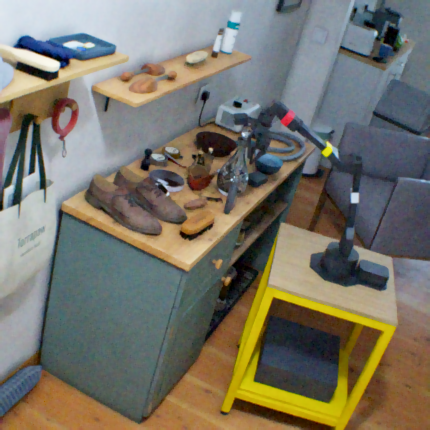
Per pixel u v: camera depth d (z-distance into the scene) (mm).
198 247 2226
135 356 2363
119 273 2263
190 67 2565
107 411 2490
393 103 4533
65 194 2292
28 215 1935
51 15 1776
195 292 2342
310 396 2611
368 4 5896
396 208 3378
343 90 4900
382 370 3139
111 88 2155
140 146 2704
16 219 1866
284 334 2774
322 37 4160
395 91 4561
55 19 1802
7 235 1857
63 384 2549
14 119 1799
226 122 3172
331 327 3349
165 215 2310
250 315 2939
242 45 3306
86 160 2331
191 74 2491
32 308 2402
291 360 2636
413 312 3664
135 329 2320
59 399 2474
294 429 2657
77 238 2285
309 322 3341
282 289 2344
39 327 2518
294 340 2755
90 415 2448
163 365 2358
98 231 2239
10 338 2331
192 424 2547
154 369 2349
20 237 1908
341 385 2734
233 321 3193
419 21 6503
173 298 2209
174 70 2482
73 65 1694
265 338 2722
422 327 3553
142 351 2342
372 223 3501
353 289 2450
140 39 2314
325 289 2402
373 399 2936
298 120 2280
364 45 4758
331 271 2479
